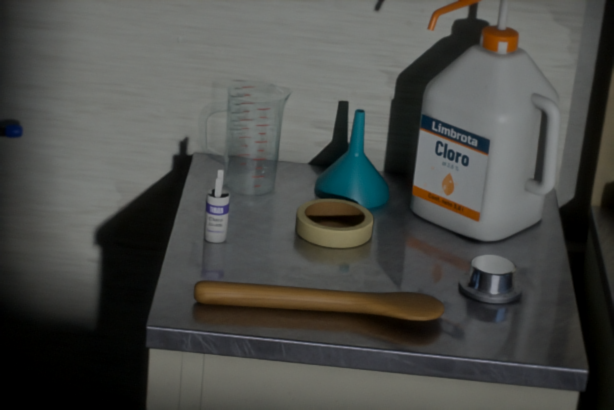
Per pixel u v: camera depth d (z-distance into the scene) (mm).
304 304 2135
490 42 2321
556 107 2308
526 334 2141
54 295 2656
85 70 2509
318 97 2509
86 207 2595
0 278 2649
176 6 2465
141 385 2711
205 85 2510
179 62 2498
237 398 2136
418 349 2084
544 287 2258
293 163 2544
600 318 2384
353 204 2377
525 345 2116
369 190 2430
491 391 2115
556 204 2494
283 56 2486
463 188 2346
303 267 2250
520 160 2333
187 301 2142
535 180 2362
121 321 2668
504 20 2323
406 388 2119
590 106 2561
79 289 2650
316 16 2461
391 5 2449
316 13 2459
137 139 2548
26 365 2707
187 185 2445
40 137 2554
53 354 2697
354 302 2136
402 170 2547
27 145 2560
